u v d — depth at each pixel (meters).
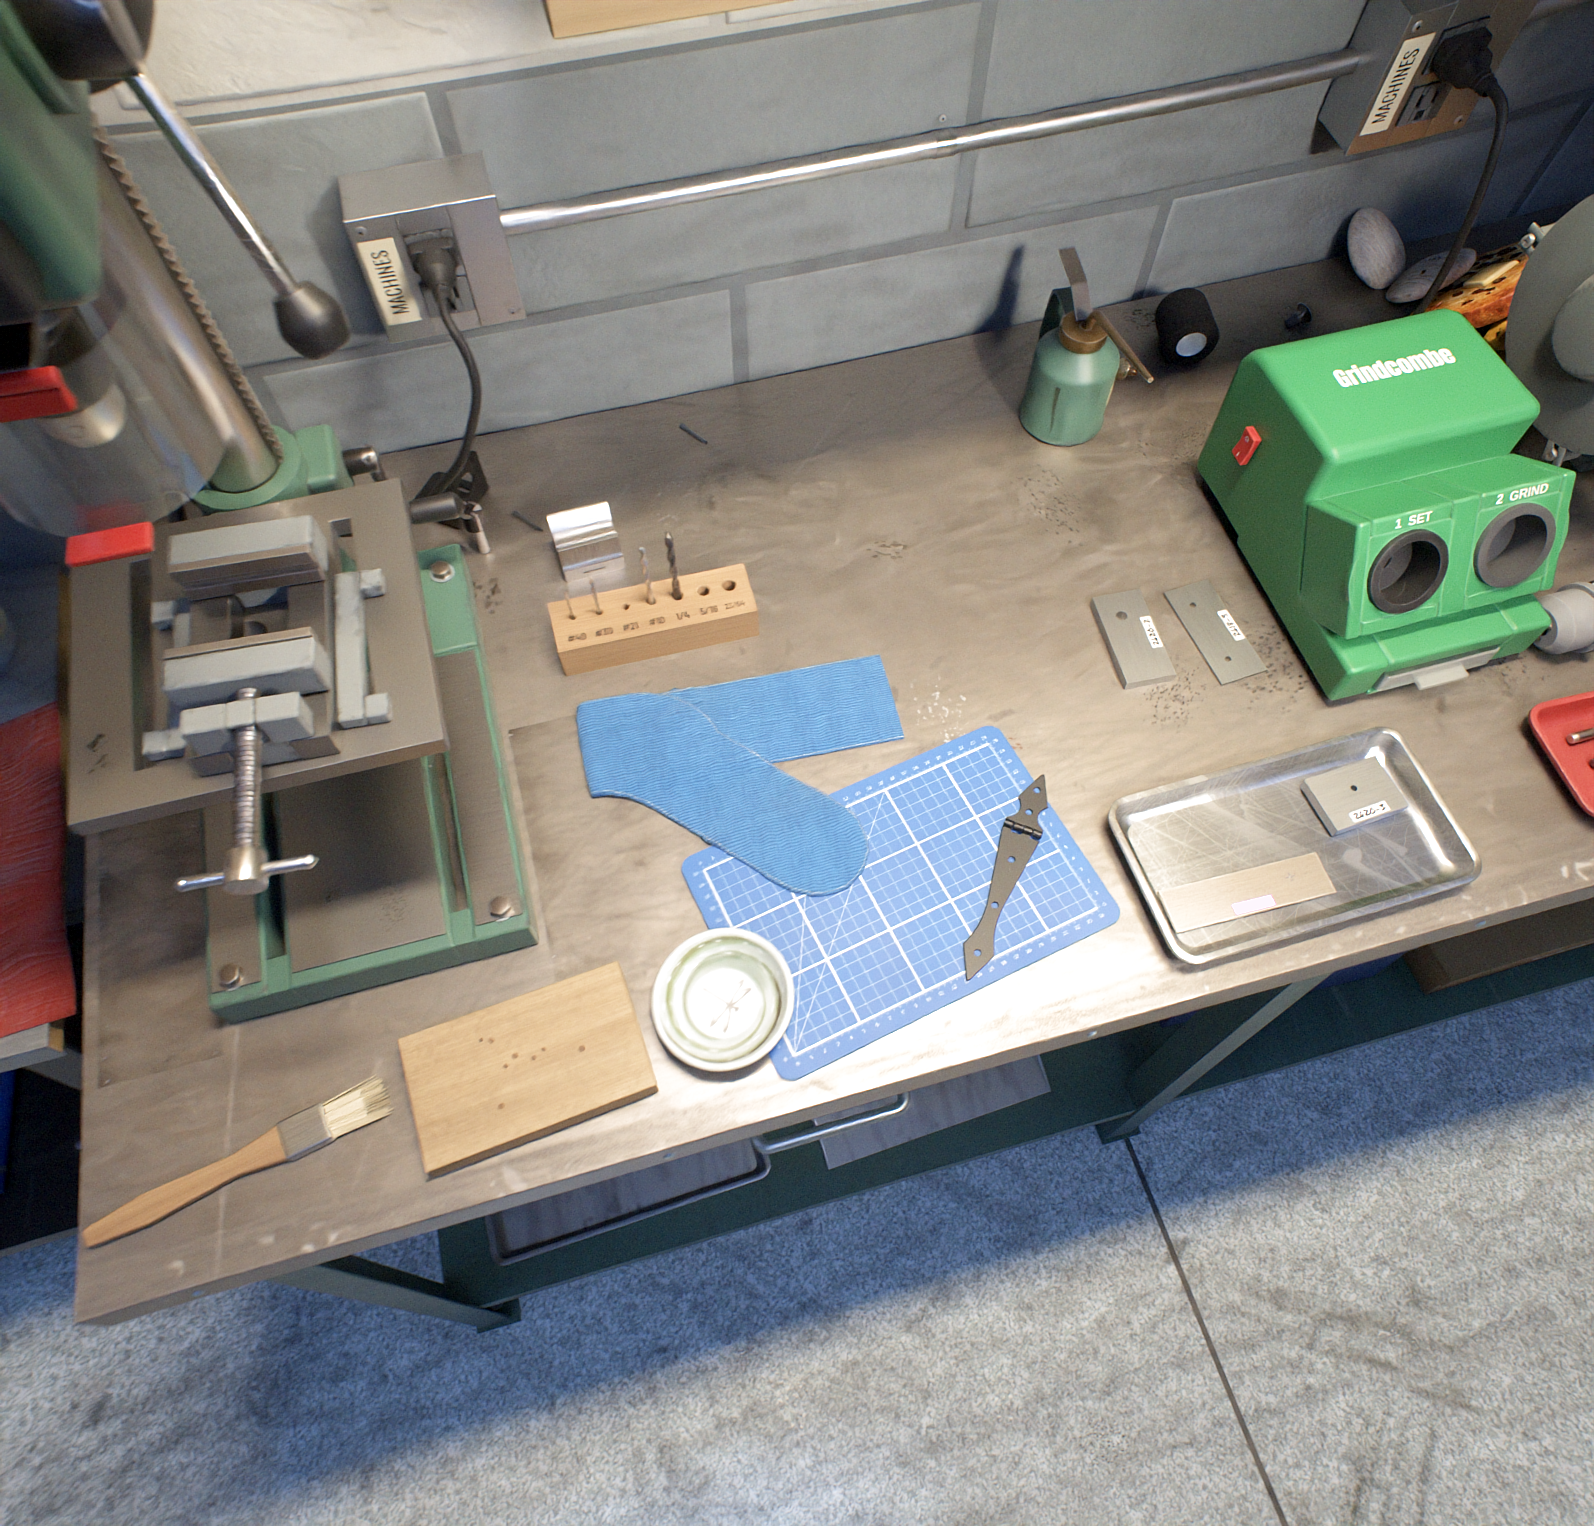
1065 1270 1.546
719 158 0.896
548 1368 1.494
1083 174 0.999
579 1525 1.414
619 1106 0.765
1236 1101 1.649
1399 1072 1.668
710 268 0.977
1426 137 1.075
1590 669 0.923
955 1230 1.569
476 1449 1.452
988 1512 1.418
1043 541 0.988
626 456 1.036
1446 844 0.844
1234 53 0.942
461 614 0.912
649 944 0.818
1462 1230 1.568
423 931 0.785
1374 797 0.855
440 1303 1.243
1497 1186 1.594
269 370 0.949
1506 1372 1.492
